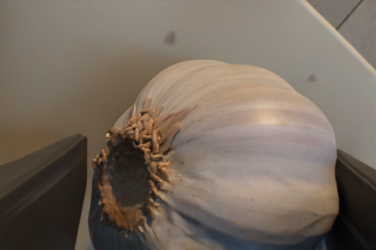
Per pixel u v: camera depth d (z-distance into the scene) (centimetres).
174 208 8.2
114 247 10.0
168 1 12.1
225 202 7.7
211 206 7.8
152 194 8.4
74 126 12.9
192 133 8.2
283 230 7.9
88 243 14.1
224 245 7.9
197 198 7.9
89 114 12.9
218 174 7.9
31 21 12.0
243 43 12.5
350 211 8.7
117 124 10.4
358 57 12.7
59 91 12.6
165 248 8.2
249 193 7.7
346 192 9.0
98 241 10.3
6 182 6.9
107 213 9.7
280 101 8.2
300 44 12.5
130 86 12.7
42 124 12.9
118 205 9.5
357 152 13.6
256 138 7.8
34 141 13.0
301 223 8.0
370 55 92.8
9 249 6.7
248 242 7.9
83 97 12.7
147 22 12.2
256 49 12.5
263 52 12.6
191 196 8.0
